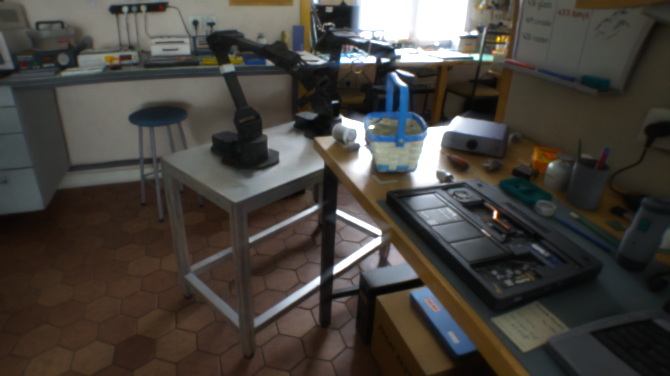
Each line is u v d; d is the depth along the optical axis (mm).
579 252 659
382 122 1112
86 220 2262
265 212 2397
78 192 2576
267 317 1439
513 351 502
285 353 1461
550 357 489
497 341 522
